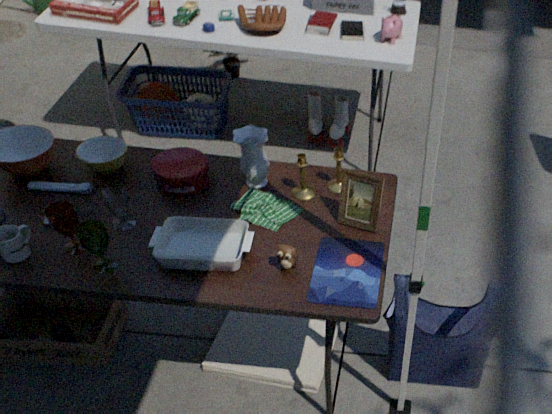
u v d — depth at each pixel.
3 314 2.515
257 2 3.192
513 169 0.187
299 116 3.852
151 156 2.254
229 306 1.821
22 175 2.073
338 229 2.079
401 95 4.132
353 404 2.488
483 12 5.144
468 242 3.205
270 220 2.070
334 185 2.211
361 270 1.955
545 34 4.966
